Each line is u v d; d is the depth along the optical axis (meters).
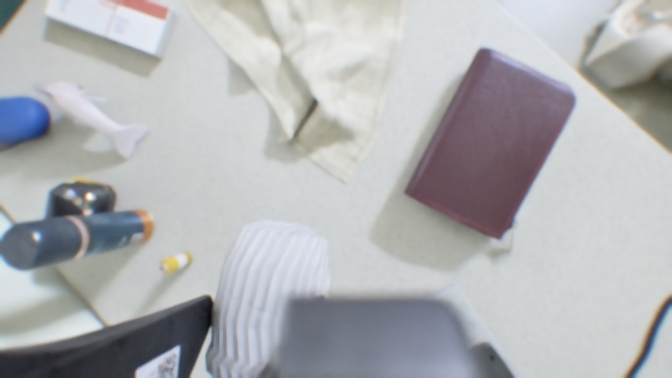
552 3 1.056
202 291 0.415
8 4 0.452
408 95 0.382
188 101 0.415
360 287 0.391
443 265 0.379
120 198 0.427
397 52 0.380
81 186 0.372
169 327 0.110
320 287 0.135
